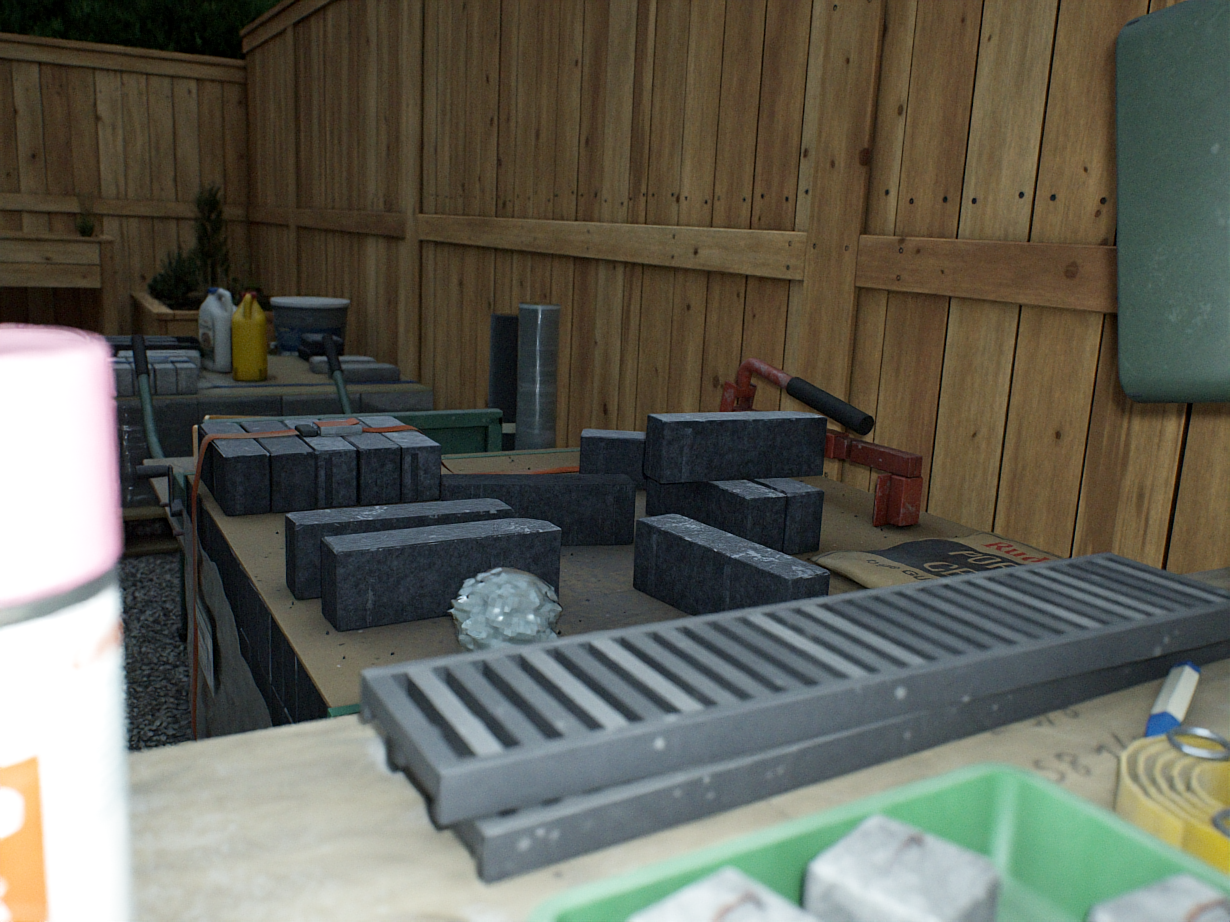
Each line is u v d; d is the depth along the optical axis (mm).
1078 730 543
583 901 313
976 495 1701
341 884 390
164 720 2176
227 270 6625
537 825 399
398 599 1074
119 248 6535
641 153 2547
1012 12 1590
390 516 1164
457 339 3699
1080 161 1503
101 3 6981
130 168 6476
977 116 1658
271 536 1348
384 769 471
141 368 2874
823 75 1937
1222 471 1350
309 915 372
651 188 2516
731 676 484
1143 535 1449
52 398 226
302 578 1126
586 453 1669
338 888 387
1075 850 379
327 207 5134
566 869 405
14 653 228
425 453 1534
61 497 231
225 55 7402
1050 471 1576
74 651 241
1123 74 841
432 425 2020
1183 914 306
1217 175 783
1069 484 1548
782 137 2079
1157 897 313
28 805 236
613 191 2676
